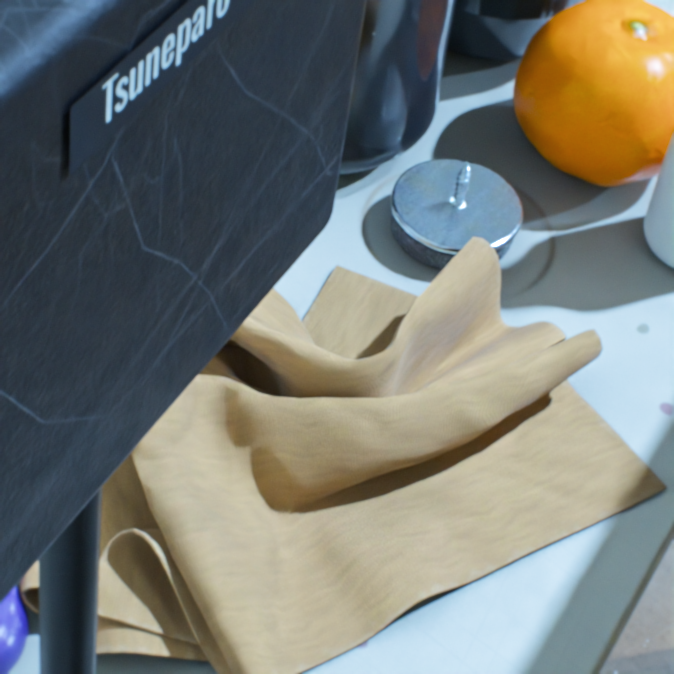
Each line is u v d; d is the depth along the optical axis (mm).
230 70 234
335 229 545
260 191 264
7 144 189
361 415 462
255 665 424
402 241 540
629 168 548
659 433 506
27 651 435
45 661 313
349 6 263
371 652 446
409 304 525
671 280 548
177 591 433
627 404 512
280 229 280
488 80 601
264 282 284
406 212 537
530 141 569
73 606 298
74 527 282
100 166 212
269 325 469
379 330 517
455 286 494
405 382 496
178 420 452
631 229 561
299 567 459
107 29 198
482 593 462
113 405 249
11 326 209
